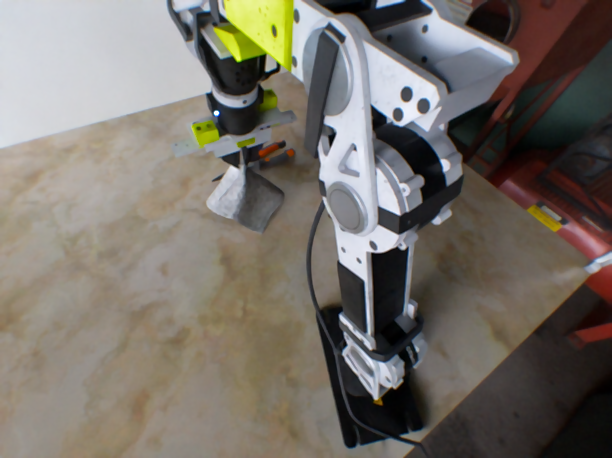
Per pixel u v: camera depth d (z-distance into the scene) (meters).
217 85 0.304
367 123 0.140
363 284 0.238
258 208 0.576
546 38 0.933
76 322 0.474
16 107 0.655
